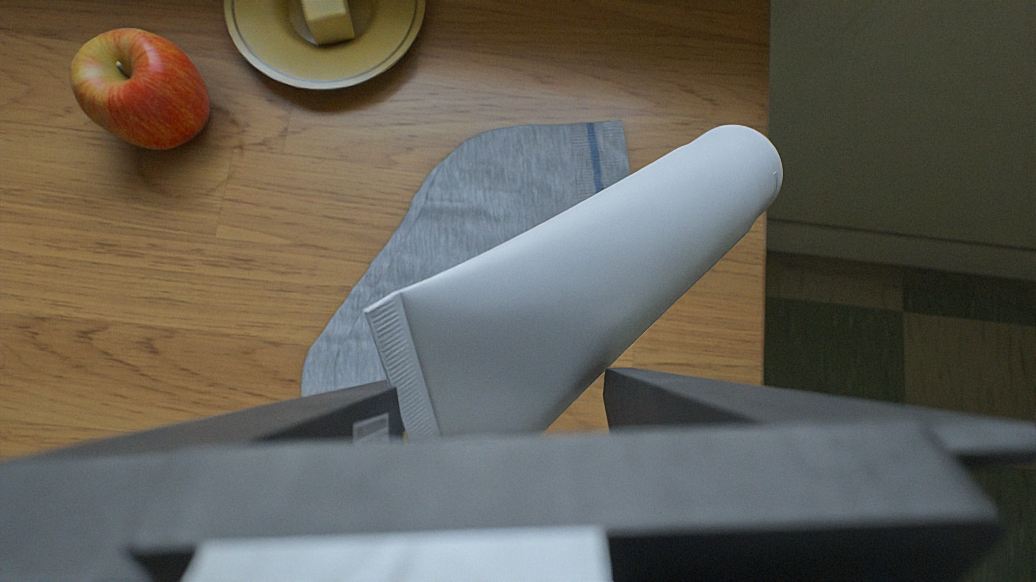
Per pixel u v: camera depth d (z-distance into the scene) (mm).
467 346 109
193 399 379
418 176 417
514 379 119
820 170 850
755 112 441
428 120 425
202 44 426
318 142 417
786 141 774
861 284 1212
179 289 392
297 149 415
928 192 887
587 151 423
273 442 51
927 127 703
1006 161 766
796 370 1170
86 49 356
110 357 381
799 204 989
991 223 985
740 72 447
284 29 419
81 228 396
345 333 390
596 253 128
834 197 944
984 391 1183
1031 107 640
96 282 390
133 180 404
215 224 402
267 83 423
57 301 386
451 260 402
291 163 413
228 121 416
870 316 1200
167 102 364
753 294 414
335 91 425
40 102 411
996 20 514
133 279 392
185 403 378
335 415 68
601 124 430
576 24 447
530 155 420
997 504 1141
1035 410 1182
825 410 53
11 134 406
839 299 1203
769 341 1178
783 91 658
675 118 437
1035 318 1219
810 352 1178
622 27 449
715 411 59
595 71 440
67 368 378
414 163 418
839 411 52
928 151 761
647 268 140
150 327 386
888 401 1168
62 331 383
